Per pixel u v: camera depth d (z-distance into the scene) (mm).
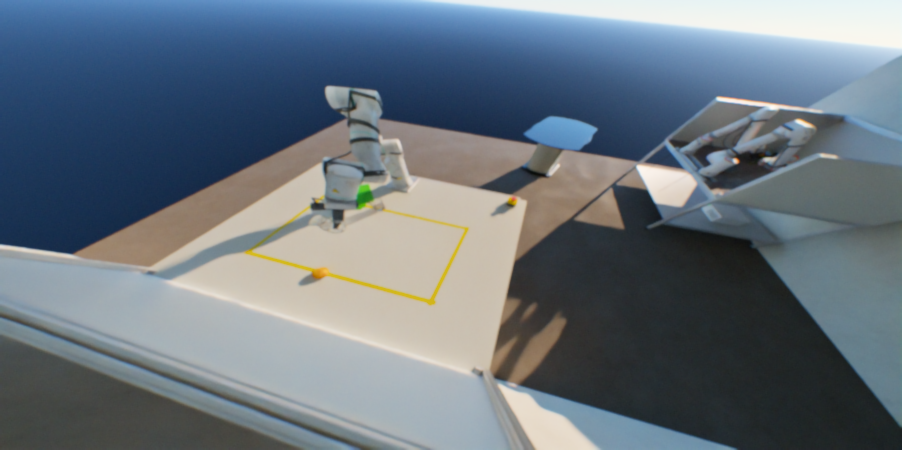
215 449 390
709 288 1911
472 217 1277
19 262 608
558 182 2923
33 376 447
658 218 2537
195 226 2002
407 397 429
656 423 1248
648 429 1139
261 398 271
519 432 372
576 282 1862
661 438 1054
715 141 2441
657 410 1290
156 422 414
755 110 2076
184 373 283
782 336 1655
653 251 2171
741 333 1649
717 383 1408
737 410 1316
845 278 1695
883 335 1467
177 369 285
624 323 1642
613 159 3499
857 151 1828
